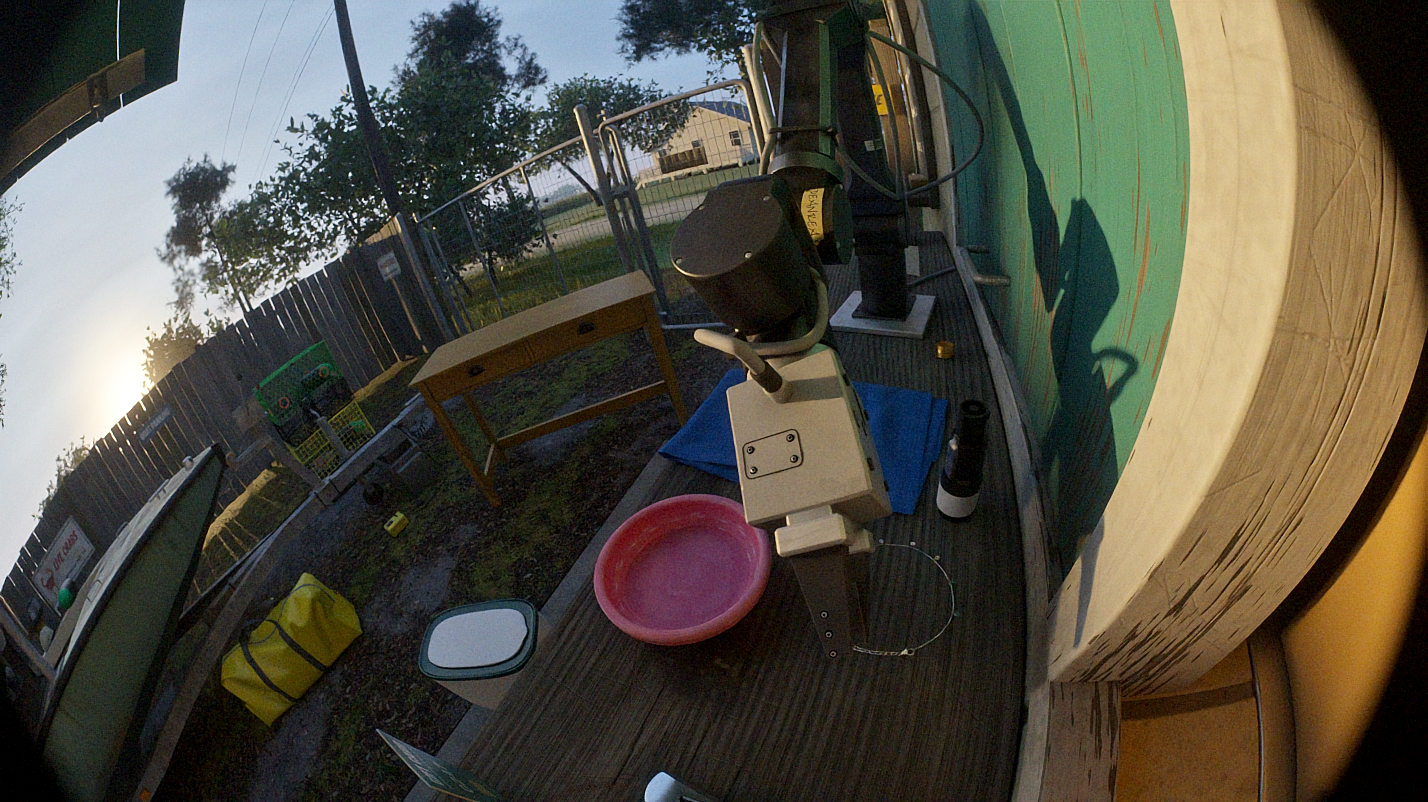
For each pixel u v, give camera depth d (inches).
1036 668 6.17
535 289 241.35
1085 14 2.92
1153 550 3.20
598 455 82.06
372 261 167.08
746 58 66.89
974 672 7.07
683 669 9.29
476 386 63.76
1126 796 2.87
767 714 7.87
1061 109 5.51
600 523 66.11
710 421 17.20
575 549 62.42
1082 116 4.72
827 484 6.66
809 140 10.04
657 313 117.33
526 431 85.82
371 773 31.65
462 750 35.98
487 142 366.61
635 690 9.03
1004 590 8.39
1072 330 7.45
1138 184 3.57
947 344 17.54
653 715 8.38
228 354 112.77
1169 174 2.67
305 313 147.49
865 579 7.53
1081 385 7.00
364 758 33.47
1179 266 2.98
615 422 90.76
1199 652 3.12
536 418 101.71
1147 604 3.39
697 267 7.34
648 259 119.39
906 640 8.37
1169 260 3.21
